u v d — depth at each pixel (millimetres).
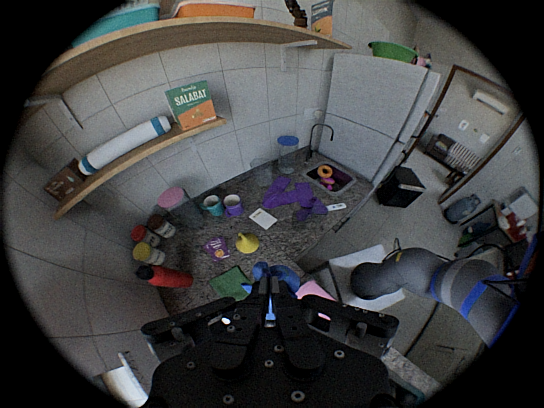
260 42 322
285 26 184
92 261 249
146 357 164
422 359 368
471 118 1363
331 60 527
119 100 237
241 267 544
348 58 445
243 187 828
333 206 698
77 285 154
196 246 604
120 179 407
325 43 300
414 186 1274
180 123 304
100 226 366
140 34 79
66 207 182
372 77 448
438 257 285
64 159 202
